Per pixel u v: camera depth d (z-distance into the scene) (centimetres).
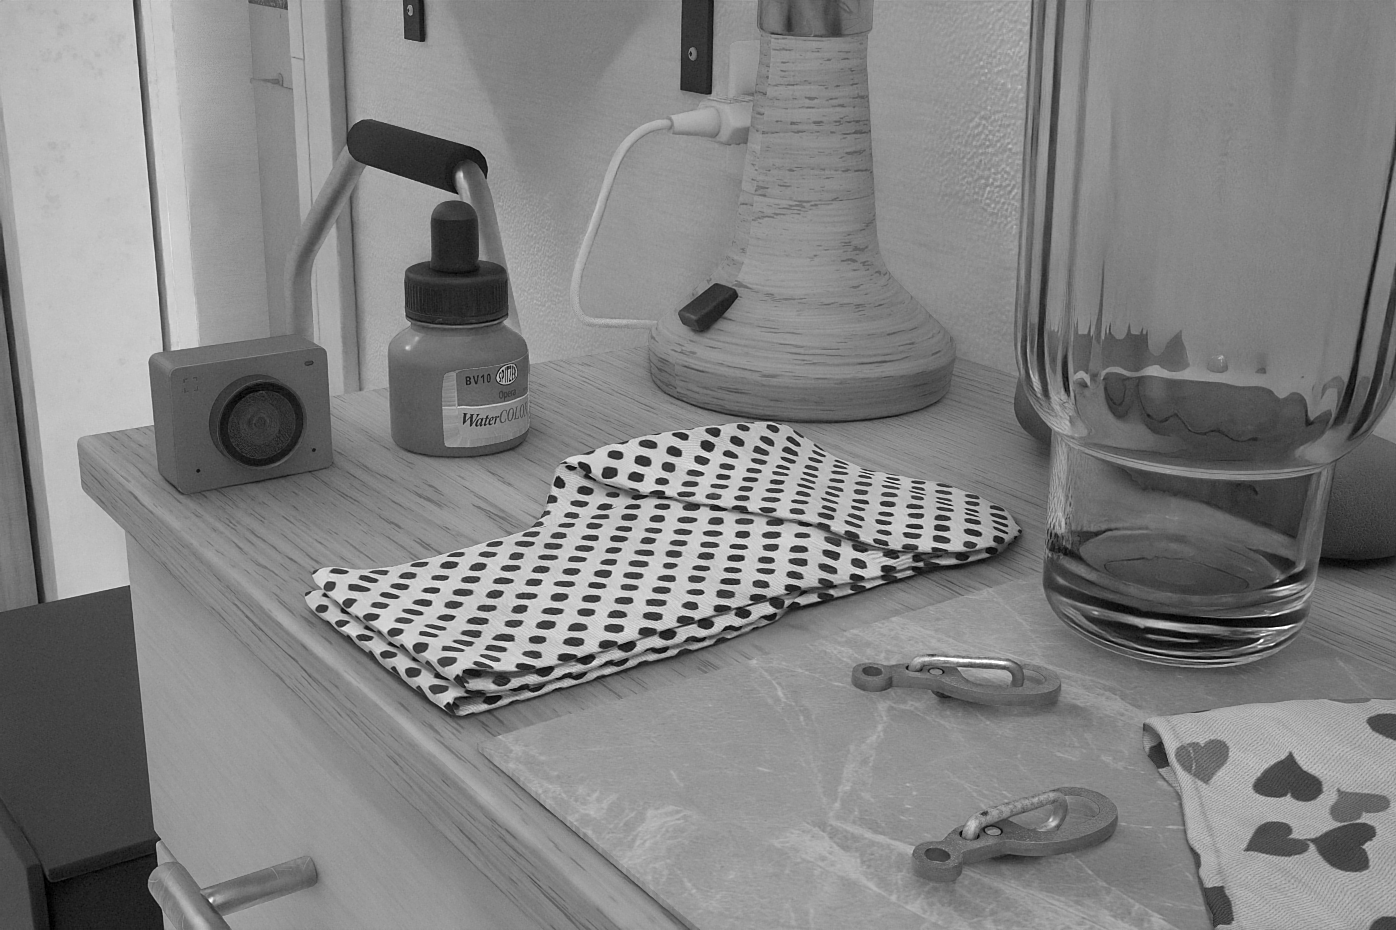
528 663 41.7
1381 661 45.0
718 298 65.3
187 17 334.2
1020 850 34.1
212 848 59.7
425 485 56.4
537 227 105.2
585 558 48.2
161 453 55.7
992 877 34.2
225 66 341.4
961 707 41.4
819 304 64.7
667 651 44.1
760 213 65.5
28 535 228.2
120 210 213.3
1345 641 46.2
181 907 48.5
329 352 132.4
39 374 213.0
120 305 216.6
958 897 33.5
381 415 63.7
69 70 204.9
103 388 218.3
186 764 60.5
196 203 345.7
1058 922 32.8
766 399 63.7
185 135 340.5
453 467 58.2
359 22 120.8
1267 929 32.2
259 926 56.7
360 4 120.1
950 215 75.0
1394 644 46.1
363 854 47.4
